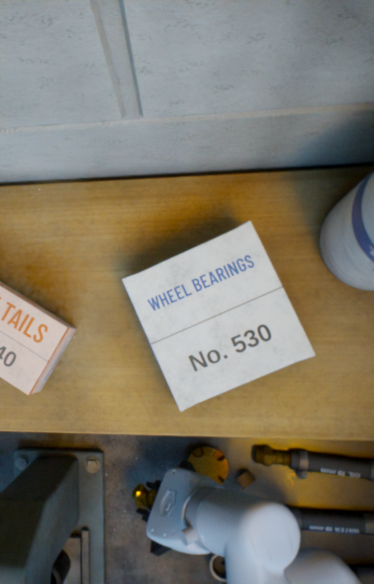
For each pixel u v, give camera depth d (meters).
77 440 1.163
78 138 0.547
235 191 0.638
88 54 0.390
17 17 0.345
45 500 0.872
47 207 0.675
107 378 0.647
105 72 0.415
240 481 1.079
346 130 0.527
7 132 0.535
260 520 0.739
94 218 0.664
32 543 0.792
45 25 0.354
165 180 0.653
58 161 0.615
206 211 0.642
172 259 0.585
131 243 0.654
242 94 0.452
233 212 0.636
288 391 0.612
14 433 1.188
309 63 0.402
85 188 0.669
